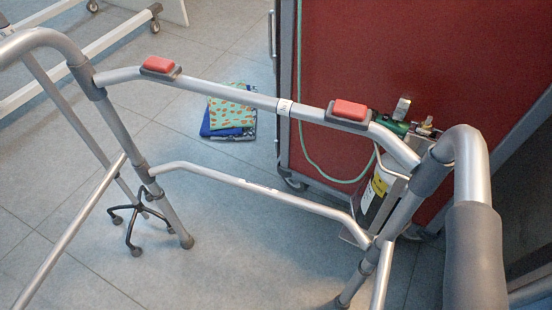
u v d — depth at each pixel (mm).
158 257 1022
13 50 379
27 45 393
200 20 1954
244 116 1376
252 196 1158
